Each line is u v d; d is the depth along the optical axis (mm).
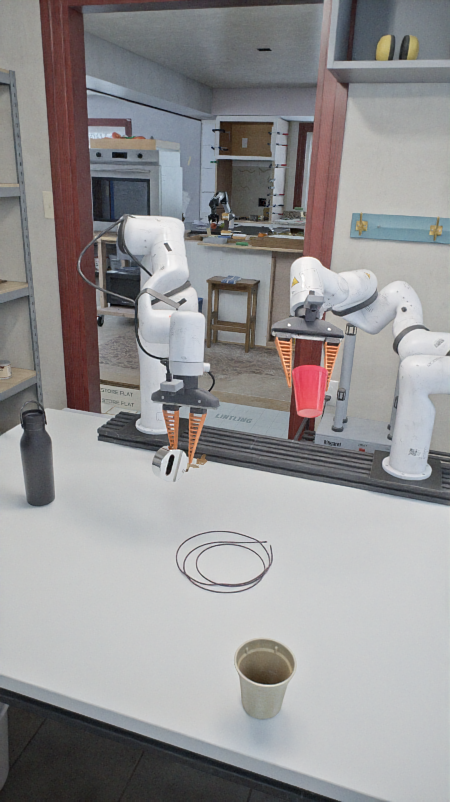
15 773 1495
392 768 802
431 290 2183
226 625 1045
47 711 938
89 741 1586
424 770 801
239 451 1623
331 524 1363
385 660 983
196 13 3703
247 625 1047
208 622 1050
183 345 1199
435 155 2028
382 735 849
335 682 936
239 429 3564
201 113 6865
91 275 2693
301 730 852
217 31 4149
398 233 2133
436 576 1197
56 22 2261
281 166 7291
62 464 1590
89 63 4413
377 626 1057
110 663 955
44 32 2280
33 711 950
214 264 5167
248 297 4938
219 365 4744
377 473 1510
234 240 4999
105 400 3830
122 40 4557
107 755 1550
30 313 2762
